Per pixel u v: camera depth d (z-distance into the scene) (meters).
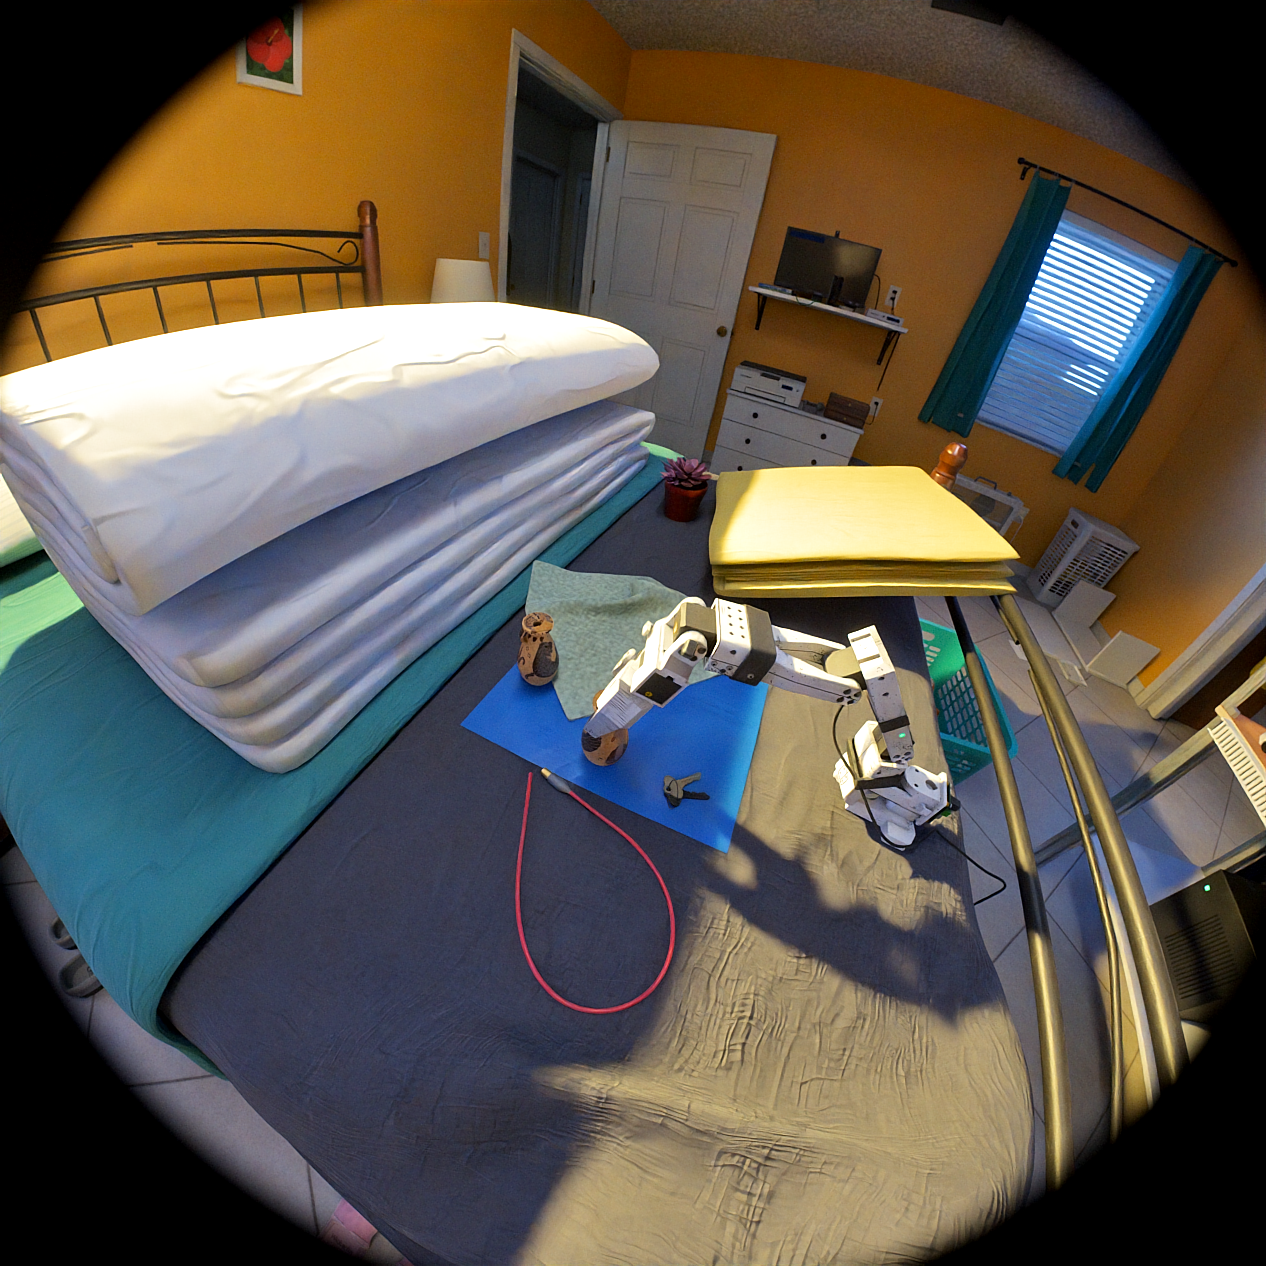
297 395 0.291
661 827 0.417
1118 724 1.658
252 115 0.733
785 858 0.409
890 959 0.341
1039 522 2.532
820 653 0.356
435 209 1.413
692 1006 0.299
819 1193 0.174
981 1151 0.181
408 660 0.485
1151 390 1.790
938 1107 0.231
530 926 0.328
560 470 0.664
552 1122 0.215
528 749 0.458
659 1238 0.158
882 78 1.575
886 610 0.801
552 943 0.321
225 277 0.857
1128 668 1.856
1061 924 0.938
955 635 1.494
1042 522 2.524
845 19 1.227
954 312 2.118
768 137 1.866
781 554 0.656
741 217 2.158
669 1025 0.286
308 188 0.978
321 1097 0.199
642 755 0.477
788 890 0.384
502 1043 0.240
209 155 0.705
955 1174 0.167
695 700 0.552
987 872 0.435
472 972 0.292
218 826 0.308
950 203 1.816
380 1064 0.218
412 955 0.292
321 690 0.372
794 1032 0.291
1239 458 1.454
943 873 0.408
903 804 0.424
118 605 0.251
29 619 0.394
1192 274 1.411
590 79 1.719
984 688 0.574
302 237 1.042
